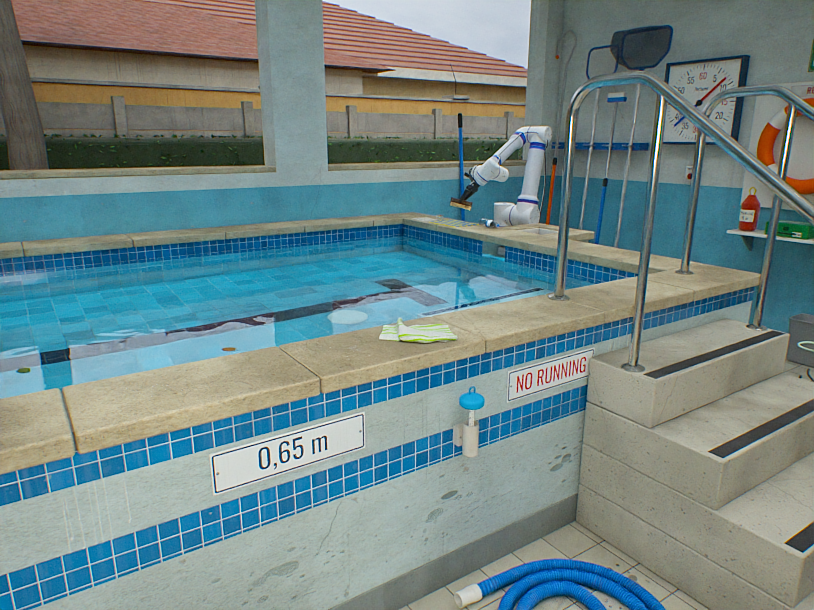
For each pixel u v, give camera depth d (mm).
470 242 3971
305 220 4401
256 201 4190
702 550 1876
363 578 1777
